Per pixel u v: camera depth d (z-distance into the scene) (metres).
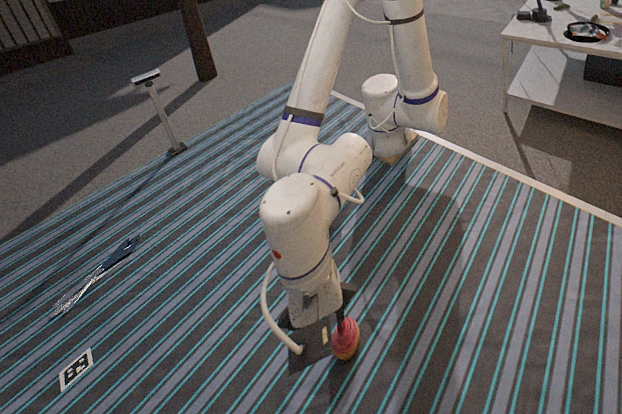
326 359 0.663
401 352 0.662
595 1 2.859
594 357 0.627
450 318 0.709
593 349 0.638
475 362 0.637
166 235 0.972
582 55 2.996
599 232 0.855
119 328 0.752
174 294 0.811
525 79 2.697
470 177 1.068
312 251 0.514
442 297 0.748
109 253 0.934
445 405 0.586
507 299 0.732
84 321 0.773
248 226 0.974
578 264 0.787
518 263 0.802
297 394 0.619
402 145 1.182
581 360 0.625
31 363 0.705
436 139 1.262
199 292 0.810
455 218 0.933
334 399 0.607
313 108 0.716
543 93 2.481
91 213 1.078
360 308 0.743
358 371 0.641
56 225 1.046
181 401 0.625
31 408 0.636
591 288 0.737
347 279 0.805
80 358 0.705
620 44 2.028
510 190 1.005
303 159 0.640
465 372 0.625
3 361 0.713
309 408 0.599
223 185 1.139
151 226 1.007
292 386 0.630
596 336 0.657
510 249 0.836
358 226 0.939
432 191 1.030
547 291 0.739
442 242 0.871
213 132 1.442
